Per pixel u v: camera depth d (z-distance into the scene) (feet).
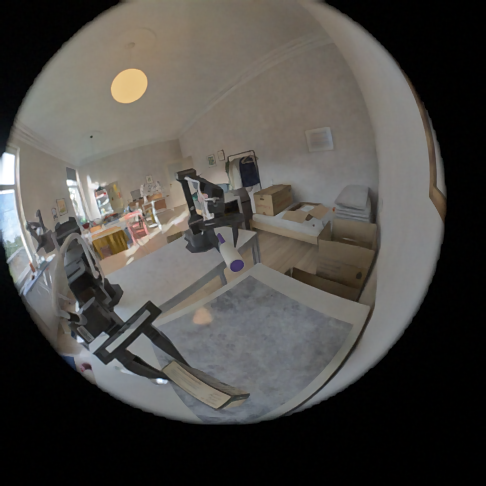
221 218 1.620
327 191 6.800
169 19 2.016
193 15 2.105
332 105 4.809
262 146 9.615
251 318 1.067
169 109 11.525
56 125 4.306
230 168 10.372
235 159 10.604
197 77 7.511
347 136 4.872
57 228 0.837
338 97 4.326
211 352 0.767
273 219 7.235
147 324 0.449
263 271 1.680
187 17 2.163
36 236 1.947
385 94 0.429
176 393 0.310
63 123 4.806
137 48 3.081
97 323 0.202
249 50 5.155
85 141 9.582
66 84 2.214
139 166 18.811
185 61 5.457
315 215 5.795
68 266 0.450
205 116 13.786
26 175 2.587
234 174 9.940
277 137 8.374
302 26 2.345
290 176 8.608
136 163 18.515
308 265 5.078
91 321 0.192
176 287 1.784
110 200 16.807
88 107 5.409
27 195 2.752
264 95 7.759
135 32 2.018
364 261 1.779
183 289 1.732
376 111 1.308
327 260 2.574
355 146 4.702
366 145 4.177
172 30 2.780
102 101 5.801
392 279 0.428
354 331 0.475
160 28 2.412
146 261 2.576
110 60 2.959
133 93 3.318
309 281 2.968
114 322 0.345
